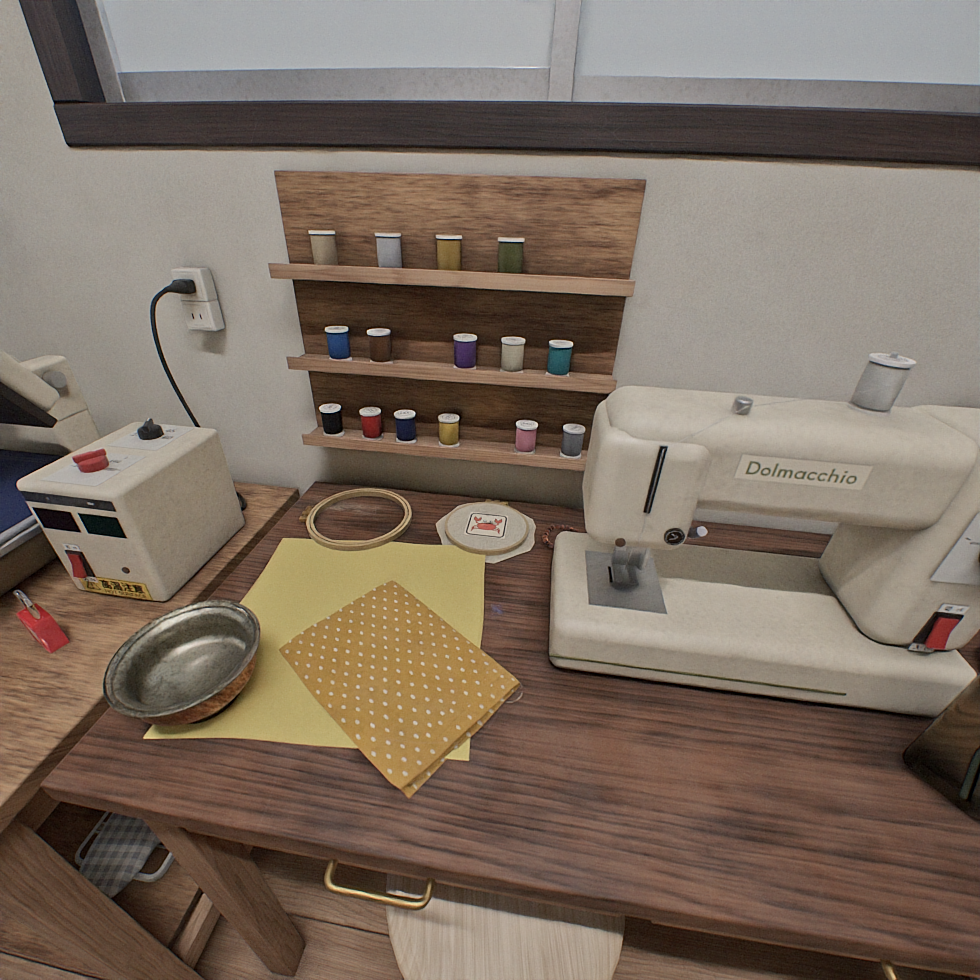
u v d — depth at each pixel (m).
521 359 0.614
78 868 0.765
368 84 0.538
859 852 0.352
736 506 0.391
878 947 0.306
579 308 0.598
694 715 0.449
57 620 0.550
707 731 0.435
